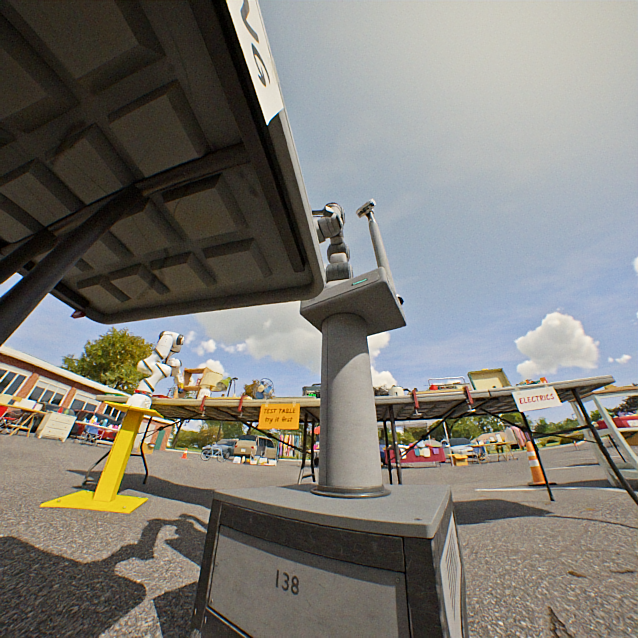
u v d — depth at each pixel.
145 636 0.331
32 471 1.431
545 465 3.824
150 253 0.401
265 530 0.333
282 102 0.218
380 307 0.710
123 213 0.255
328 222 0.629
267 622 0.254
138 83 0.189
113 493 1.097
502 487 2.067
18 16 0.157
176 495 1.610
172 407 1.710
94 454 3.832
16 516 0.724
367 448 0.505
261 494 0.438
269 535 0.325
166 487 1.882
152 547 0.664
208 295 0.510
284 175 0.266
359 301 0.687
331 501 0.395
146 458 5.475
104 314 0.588
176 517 1.059
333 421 0.548
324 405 0.595
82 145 0.218
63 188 0.274
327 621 0.226
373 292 0.649
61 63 0.173
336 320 0.728
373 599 0.218
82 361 21.618
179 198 0.291
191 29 0.159
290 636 0.233
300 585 0.265
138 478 2.108
